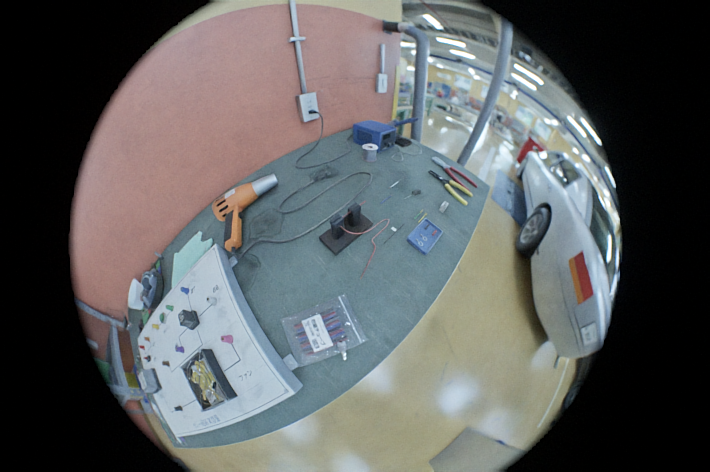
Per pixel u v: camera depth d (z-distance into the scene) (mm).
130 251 218
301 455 384
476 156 2203
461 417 460
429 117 3456
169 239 389
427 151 577
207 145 336
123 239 174
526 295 862
